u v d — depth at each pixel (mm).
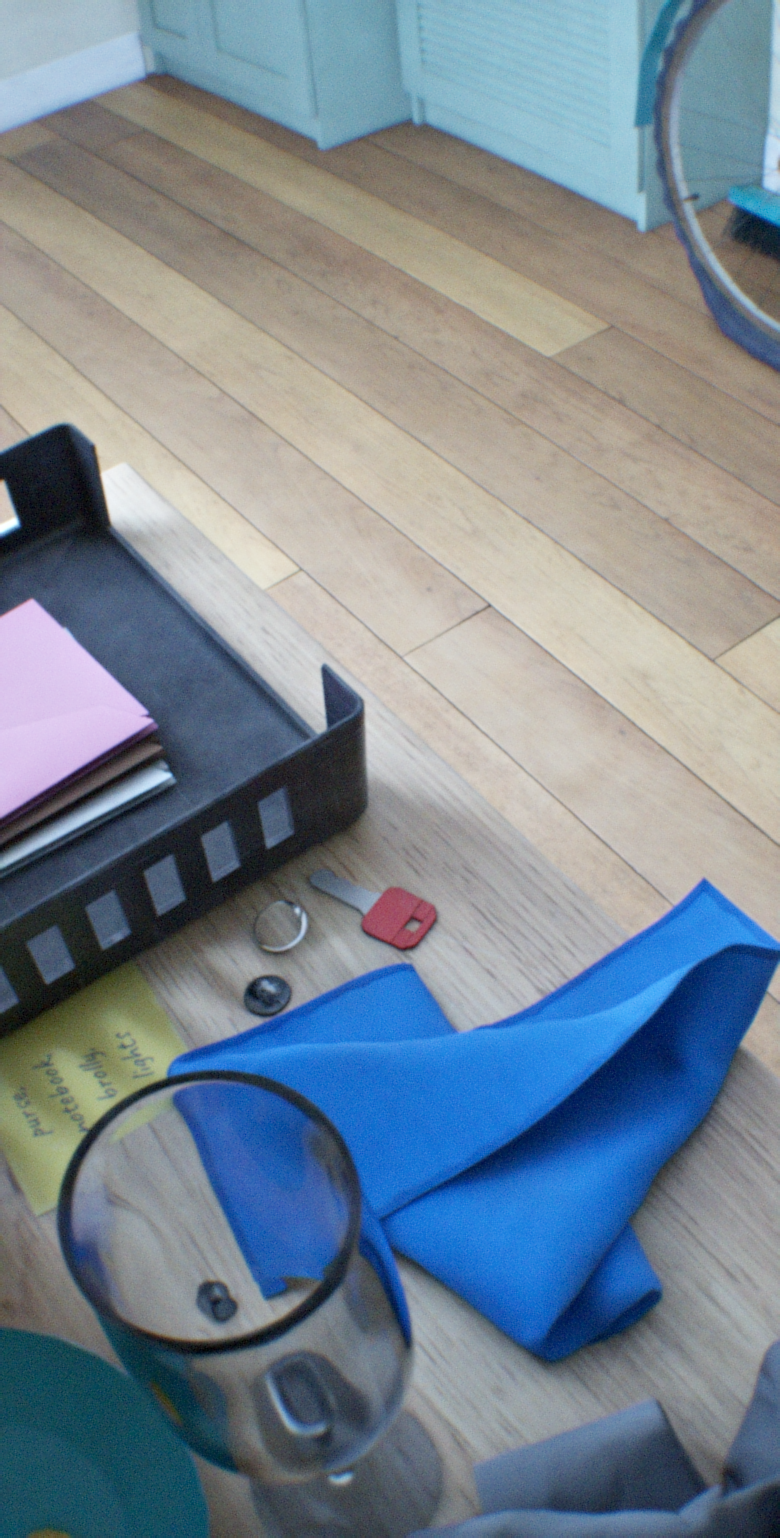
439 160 2711
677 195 2163
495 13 2409
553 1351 407
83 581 662
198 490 2039
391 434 2090
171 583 661
